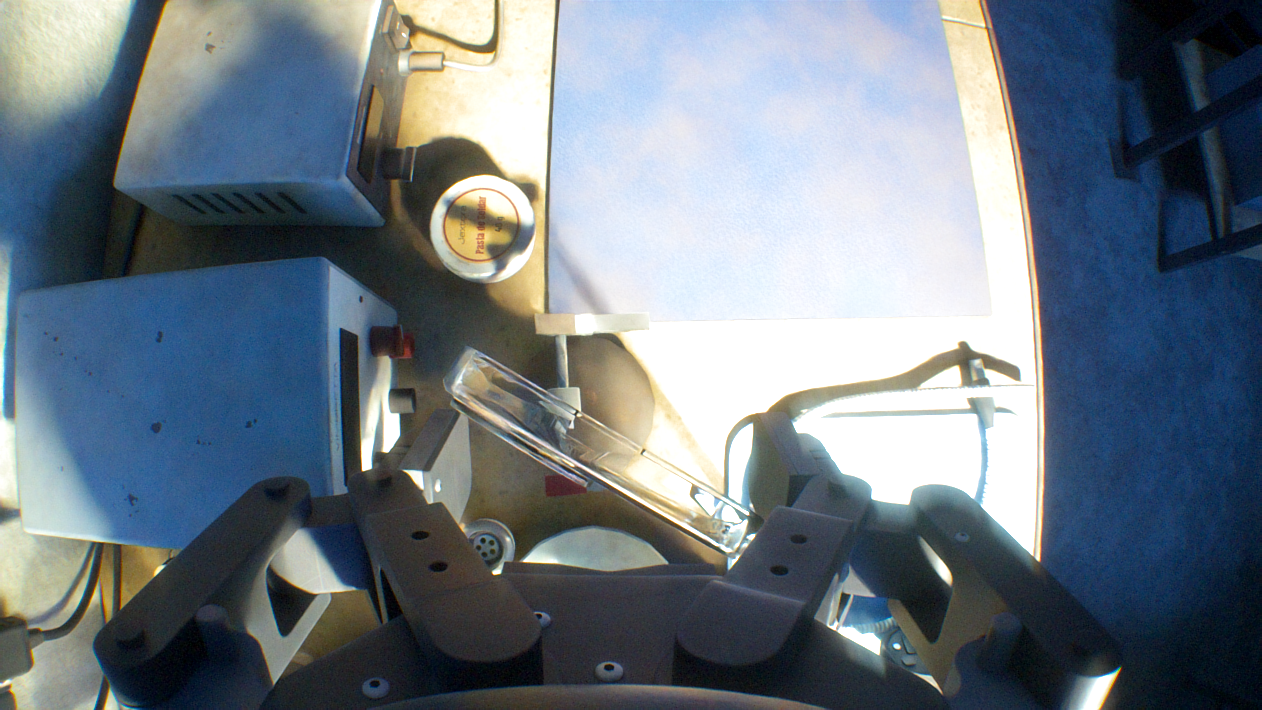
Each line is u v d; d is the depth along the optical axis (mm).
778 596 81
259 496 115
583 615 90
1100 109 1371
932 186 440
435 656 72
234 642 83
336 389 289
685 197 429
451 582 86
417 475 132
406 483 124
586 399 396
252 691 77
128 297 275
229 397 274
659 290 422
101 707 295
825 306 426
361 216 389
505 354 417
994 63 460
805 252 429
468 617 76
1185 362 1315
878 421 421
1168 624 1244
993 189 446
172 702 71
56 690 310
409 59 397
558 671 78
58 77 329
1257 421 1316
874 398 418
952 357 431
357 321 325
